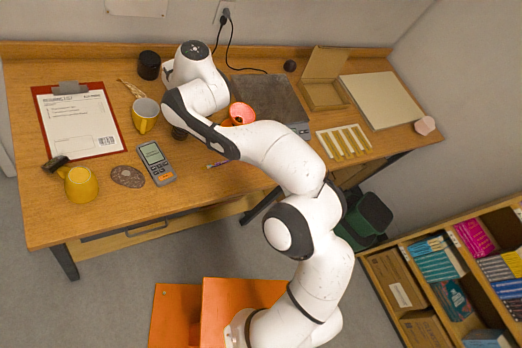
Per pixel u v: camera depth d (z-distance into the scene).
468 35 1.677
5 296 1.424
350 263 0.602
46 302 1.470
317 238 0.593
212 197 1.078
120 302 1.583
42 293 1.481
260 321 0.721
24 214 0.838
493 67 1.608
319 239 0.600
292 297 0.665
